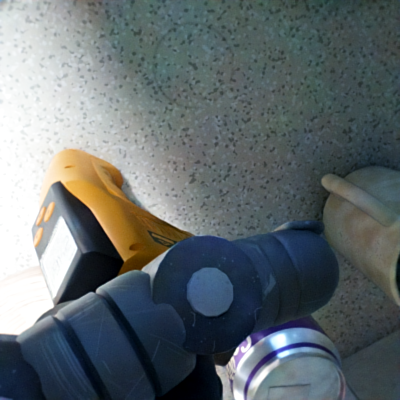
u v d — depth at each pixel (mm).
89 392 72
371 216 266
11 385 68
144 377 77
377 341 398
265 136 319
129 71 287
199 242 87
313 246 99
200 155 313
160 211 319
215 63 296
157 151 306
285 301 93
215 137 311
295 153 327
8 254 306
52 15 268
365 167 336
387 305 388
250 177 326
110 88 287
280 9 294
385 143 340
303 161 331
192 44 290
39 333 76
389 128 337
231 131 312
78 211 186
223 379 376
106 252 160
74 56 277
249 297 87
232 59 298
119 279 86
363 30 310
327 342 247
